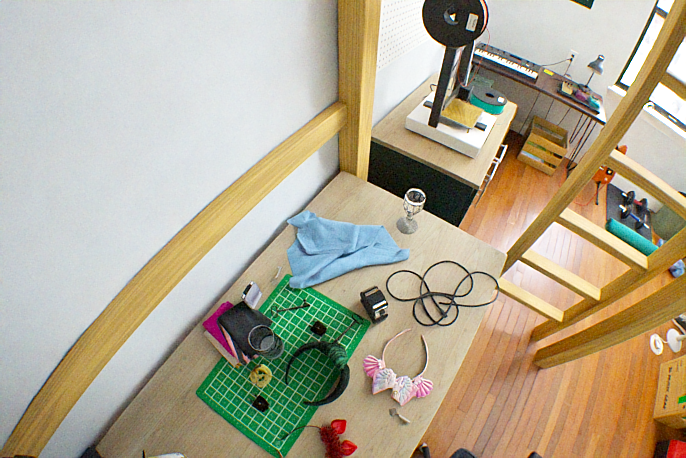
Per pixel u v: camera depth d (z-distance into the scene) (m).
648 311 0.729
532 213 2.010
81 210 0.392
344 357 0.712
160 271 0.575
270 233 0.996
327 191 1.091
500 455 1.146
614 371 1.336
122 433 0.588
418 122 1.184
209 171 0.628
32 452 0.333
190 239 0.619
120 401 0.646
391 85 1.223
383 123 1.275
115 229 0.473
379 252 0.945
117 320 0.511
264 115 0.690
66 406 0.426
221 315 0.779
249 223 0.863
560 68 1.922
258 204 0.857
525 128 2.498
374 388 0.707
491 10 1.917
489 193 2.104
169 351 0.779
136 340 0.635
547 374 1.368
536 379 1.357
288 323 0.810
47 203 0.329
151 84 0.405
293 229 0.993
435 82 1.526
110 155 0.402
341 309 0.839
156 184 0.517
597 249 1.841
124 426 0.600
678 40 0.332
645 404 1.182
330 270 0.880
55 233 0.360
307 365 0.745
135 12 0.310
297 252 0.941
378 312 0.769
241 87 0.581
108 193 0.429
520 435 1.195
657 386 1.232
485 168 1.135
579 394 1.285
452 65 0.917
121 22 0.301
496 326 1.539
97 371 0.495
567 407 1.252
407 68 1.272
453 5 0.704
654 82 0.436
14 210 0.279
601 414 1.201
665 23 0.358
